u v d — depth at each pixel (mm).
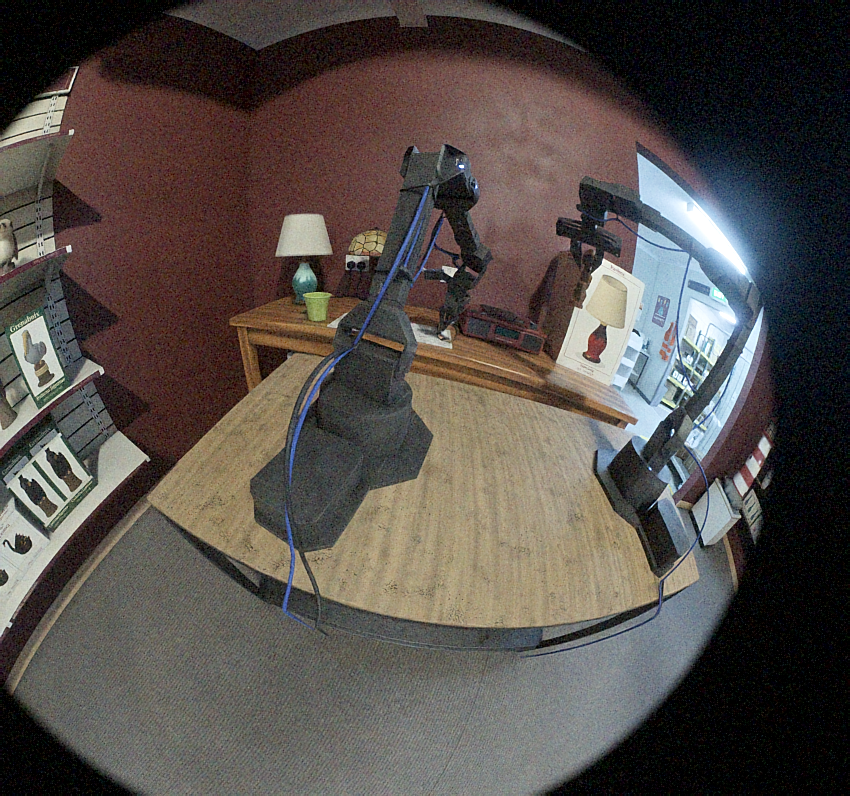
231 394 1444
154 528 873
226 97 447
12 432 227
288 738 274
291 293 1261
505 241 712
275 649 560
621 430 371
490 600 169
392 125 562
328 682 472
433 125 504
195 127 473
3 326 215
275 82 462
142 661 378
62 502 404
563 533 211
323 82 448
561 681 261
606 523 201
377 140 634
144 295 735
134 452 680
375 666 520
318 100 535
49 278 274
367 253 731
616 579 129
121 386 755
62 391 366
